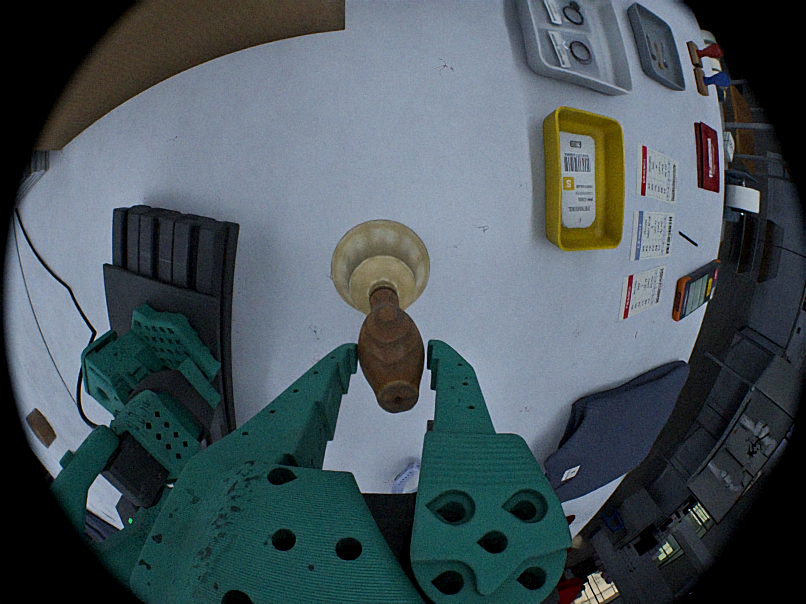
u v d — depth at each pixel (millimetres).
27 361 179
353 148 187
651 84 176
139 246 150
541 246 235
